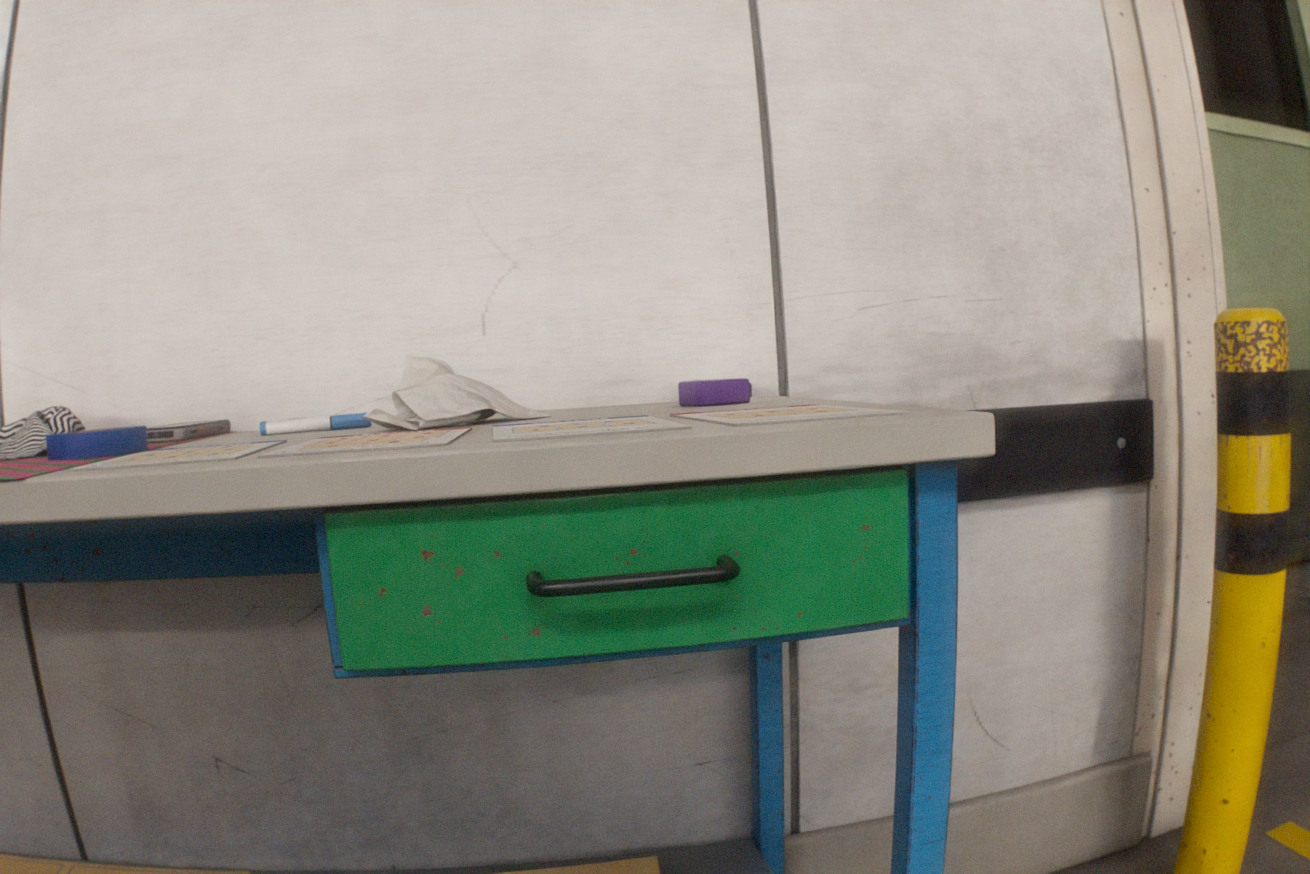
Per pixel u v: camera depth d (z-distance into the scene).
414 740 1.298
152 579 1.181
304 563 1.212
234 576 1.200
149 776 1.240
